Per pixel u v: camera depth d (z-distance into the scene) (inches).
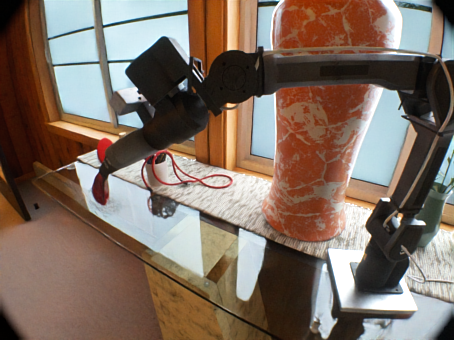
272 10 31.10
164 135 12.04
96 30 49.01
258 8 31.93
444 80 9.69
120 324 43.09
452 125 10.99
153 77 10.31
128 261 57.80
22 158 91.49
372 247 17.18
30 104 76.69
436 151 12.21
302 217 23.08
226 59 9.79
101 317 44.05
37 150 90.34
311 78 10.53
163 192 31.54
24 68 69.33
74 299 47.11
